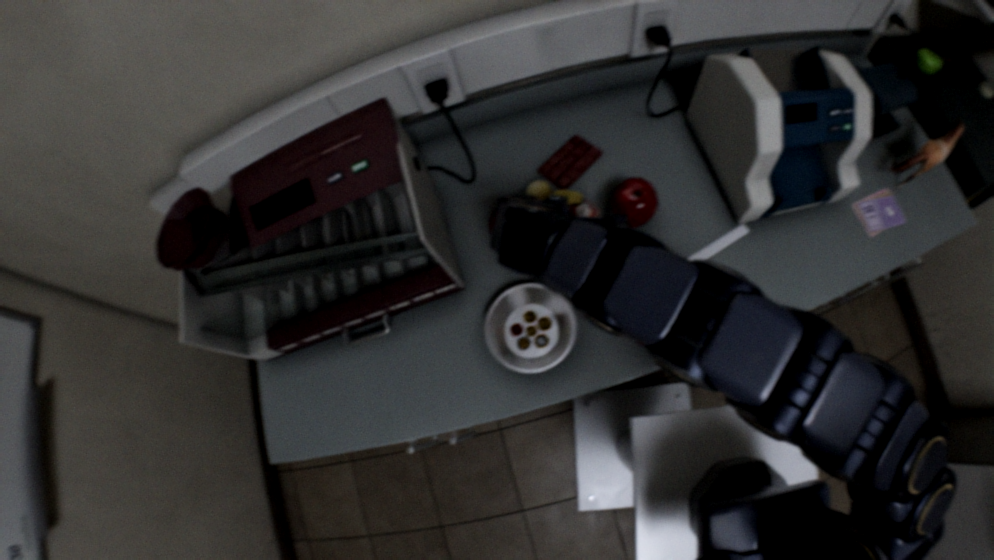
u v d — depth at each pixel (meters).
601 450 1.309
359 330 0.643
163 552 0.772
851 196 0.568
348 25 0.469
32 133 0.341
